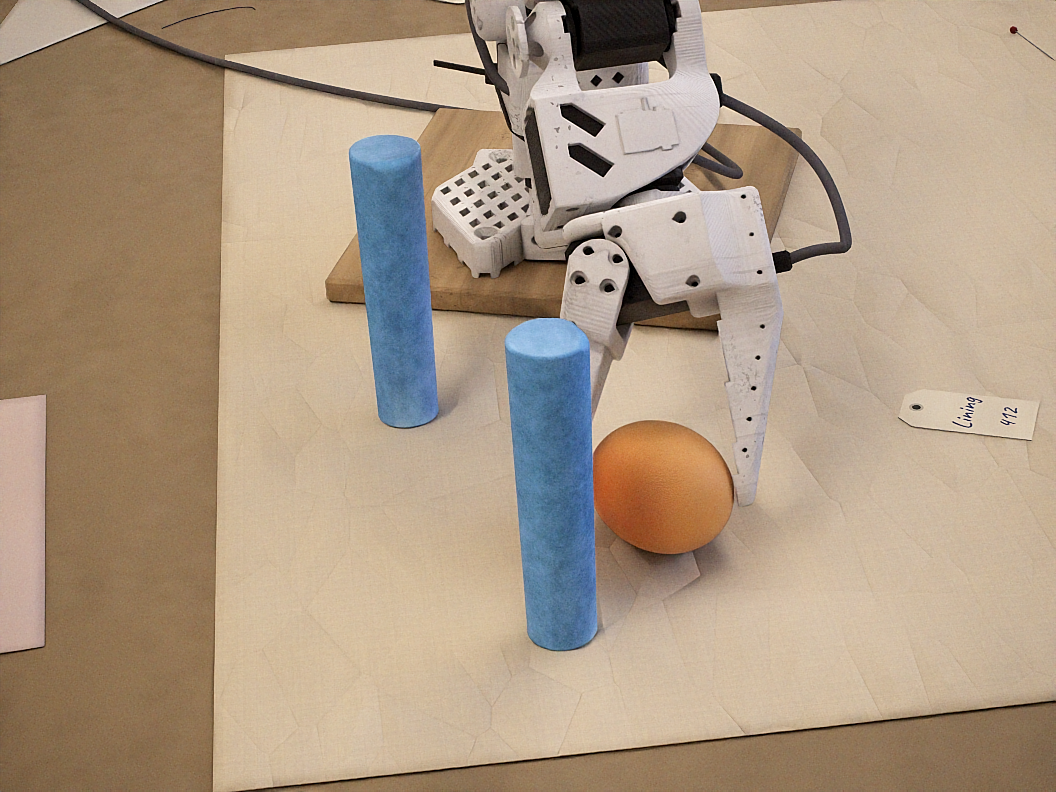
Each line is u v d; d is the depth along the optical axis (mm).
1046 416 812
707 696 687
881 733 670
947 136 1015
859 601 724
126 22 1186
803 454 799
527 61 749
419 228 789
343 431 827
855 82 1070
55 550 773
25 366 882
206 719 692
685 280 725
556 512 682
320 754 673
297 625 728
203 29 1172
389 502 786
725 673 696
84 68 1135
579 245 732
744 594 730
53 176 1029
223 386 859
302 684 702
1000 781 649
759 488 782
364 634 723
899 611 719
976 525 757
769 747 668
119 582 755
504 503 782
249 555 763
